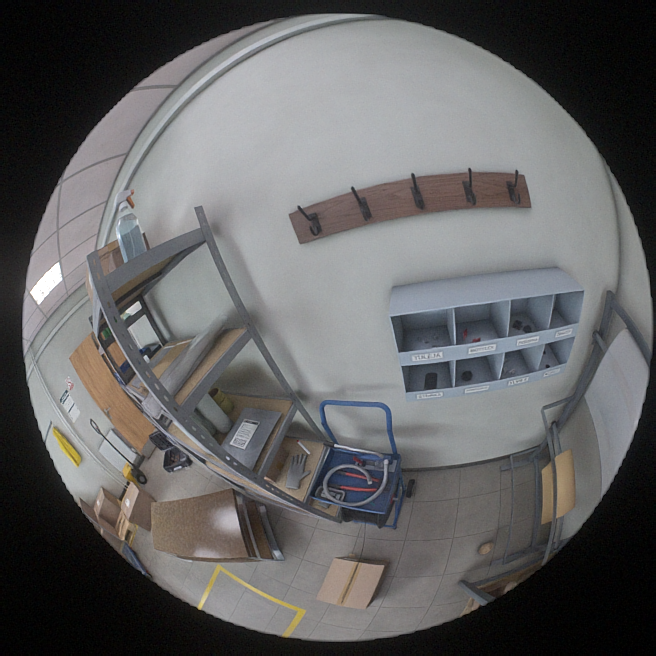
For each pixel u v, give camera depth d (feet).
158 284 3.021
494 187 1.151
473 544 1.811
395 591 1.357
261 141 1.442
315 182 1.638
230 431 2.739
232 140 1.444
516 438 2.825
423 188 1.394
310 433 4.145
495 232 1.418
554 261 1.257
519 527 1.445
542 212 1.072
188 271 2.620
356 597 1.155
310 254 2.062
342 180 1.579
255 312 2.674
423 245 1.725
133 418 6.222
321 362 2.840
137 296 2.980
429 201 1.443
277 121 1.285
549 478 1.353
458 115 0.874
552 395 2.062
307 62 0.725
